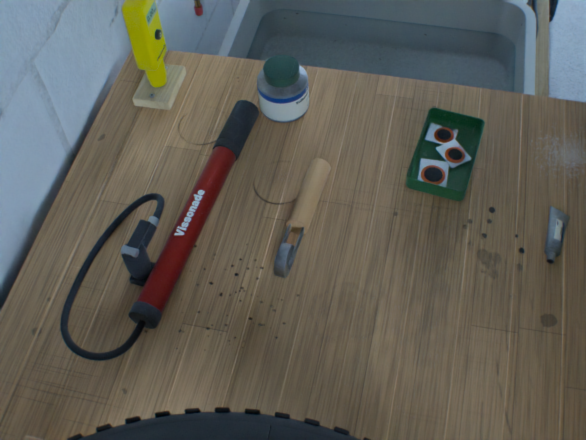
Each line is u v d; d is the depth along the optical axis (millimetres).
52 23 717
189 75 840
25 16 669
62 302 671
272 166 754
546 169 735
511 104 790
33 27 685
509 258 675
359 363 622
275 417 511
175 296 669
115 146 781
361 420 592
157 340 644
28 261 699
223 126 790
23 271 693
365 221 708
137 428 505
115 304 667
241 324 649
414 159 743
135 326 653
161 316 646
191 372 624
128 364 631
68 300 659
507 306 646
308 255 689
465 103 794
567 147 750
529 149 751
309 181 712
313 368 621
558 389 597
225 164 730
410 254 684
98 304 668
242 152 767
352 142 768
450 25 1213
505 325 635
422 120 782
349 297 660
